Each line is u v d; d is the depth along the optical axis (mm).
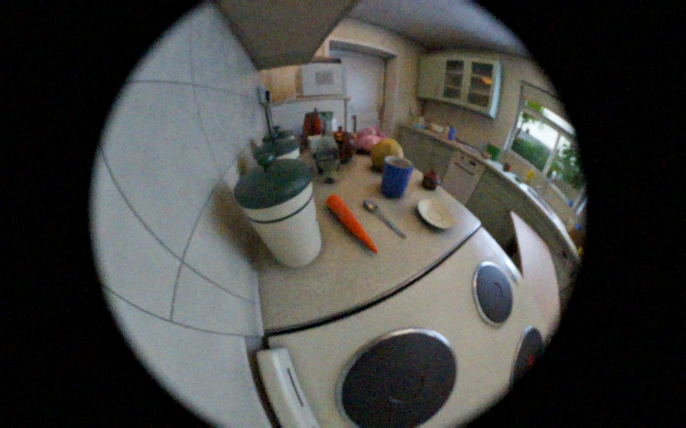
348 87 1544
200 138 109
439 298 173
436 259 226
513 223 494
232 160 214
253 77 360
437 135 1351
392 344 128
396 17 474
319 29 194
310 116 559
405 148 1984
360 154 612
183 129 74
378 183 422
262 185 129
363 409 55
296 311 170
